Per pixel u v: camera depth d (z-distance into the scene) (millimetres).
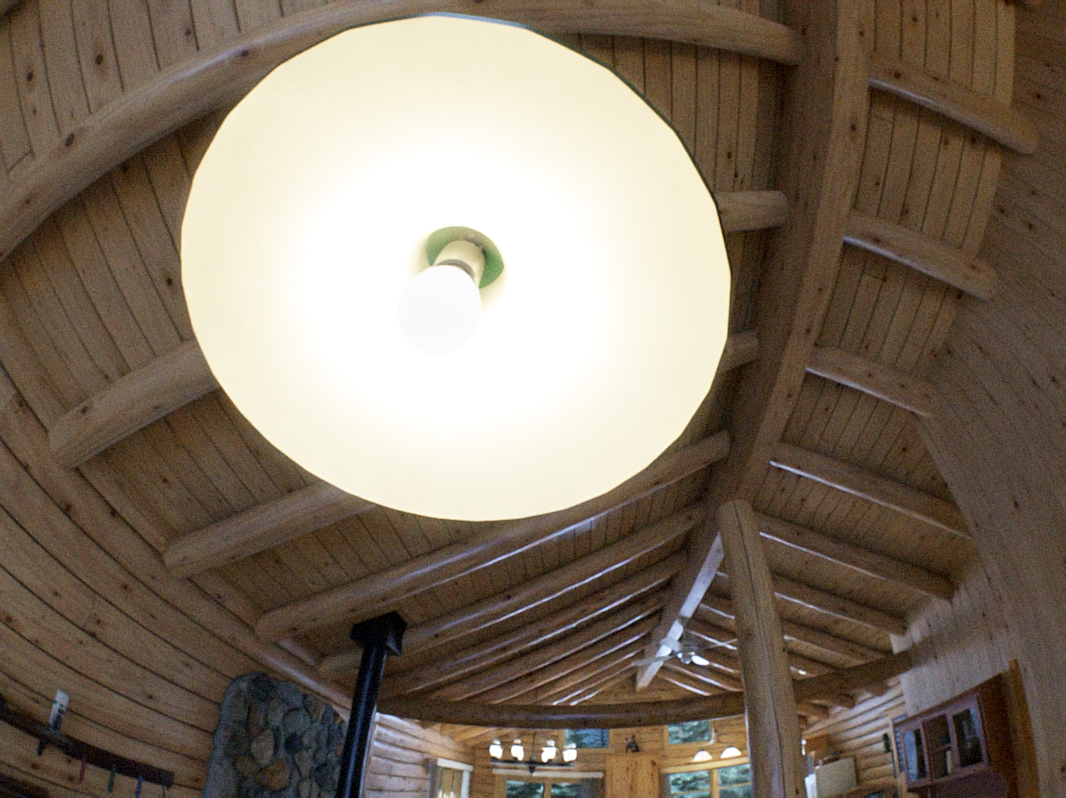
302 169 210
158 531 1512
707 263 220
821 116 1174
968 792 1463
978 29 523
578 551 3309
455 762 5214
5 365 699
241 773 1607
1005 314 1192
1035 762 924
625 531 3423
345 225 264
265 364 311
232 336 280
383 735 3578
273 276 268
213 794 1347
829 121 1135
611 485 355
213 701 1672
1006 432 1268
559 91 168
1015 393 1189
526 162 220
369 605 2340
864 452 2520
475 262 329
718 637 5046
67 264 775
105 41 409
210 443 1485
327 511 1752
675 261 236
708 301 238
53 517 927
